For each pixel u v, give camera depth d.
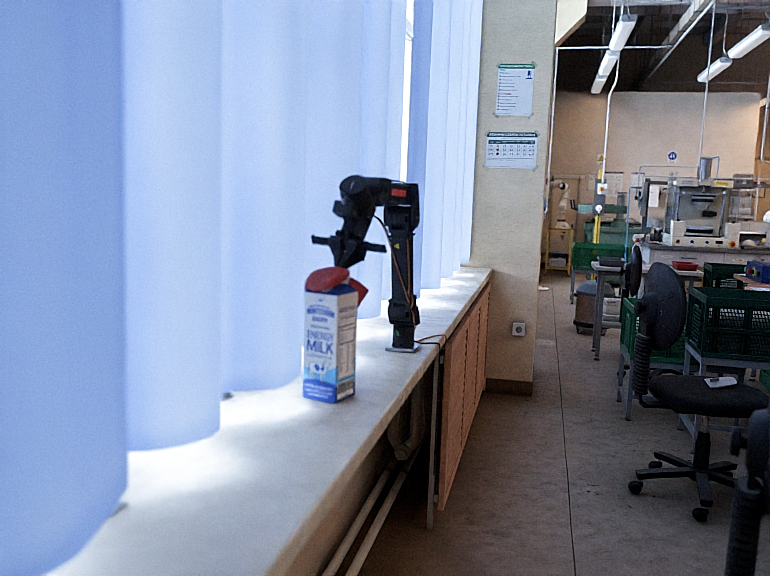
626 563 2.326
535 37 3.972
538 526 2.565
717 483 3.018
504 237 4.156
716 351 3.277
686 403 2.651
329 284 1.366
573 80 15.099
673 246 6.867
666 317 2.659
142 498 0.964
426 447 3.323
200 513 0.926
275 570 0.817
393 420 2.819
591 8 12.364
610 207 9.482
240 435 1.222
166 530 0.877
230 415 1.327
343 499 2.345
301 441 1.203
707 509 2.643
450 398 2.468
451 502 2.739
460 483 2.923
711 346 3.270
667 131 11.305
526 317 4.186
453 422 2.678
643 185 7.245
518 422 3.739
